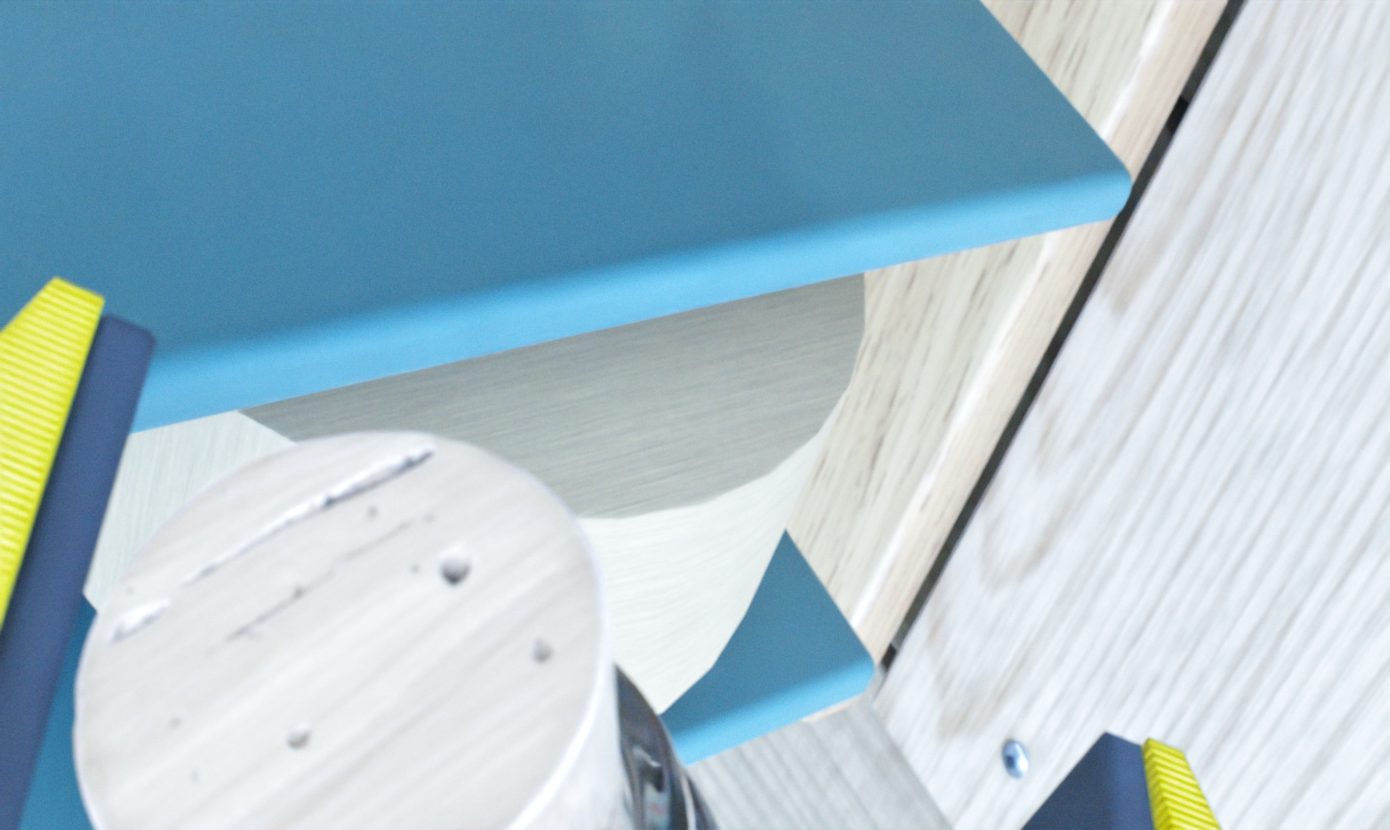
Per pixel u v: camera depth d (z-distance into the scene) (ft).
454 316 0.639
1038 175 0.836
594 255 0.682
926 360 1.343
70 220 0.595
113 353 0.194
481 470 0.181
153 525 0.754
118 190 0.612
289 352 0.600
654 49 0.785
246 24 0.695
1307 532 1.201
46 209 0.594
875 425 1.394
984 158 0.827
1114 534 1.326
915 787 1.614
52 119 0.622
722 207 0.730
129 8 0.675
